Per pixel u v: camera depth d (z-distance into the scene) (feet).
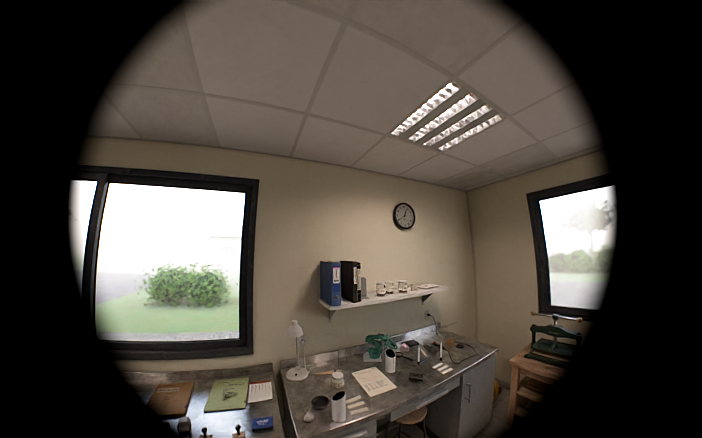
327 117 3.895
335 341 5.231
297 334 4.120
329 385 3.875
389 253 6.472
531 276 6.075
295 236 5.307
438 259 7.388
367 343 5.537
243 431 2.402
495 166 6.063
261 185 5.156
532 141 4.361
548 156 5.046
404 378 4.022
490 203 7.802
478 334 7.661
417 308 6.585
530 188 6.310
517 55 2.178
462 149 5.087
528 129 3.887
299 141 4.778
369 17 1.945
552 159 5.205
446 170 6.568
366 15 1.921
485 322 7.466
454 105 3.606
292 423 3.042
